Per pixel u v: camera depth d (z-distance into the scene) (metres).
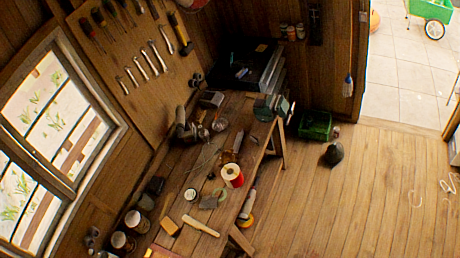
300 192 2.197
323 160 2.327
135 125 1.426
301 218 2.045
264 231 2.062
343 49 1.947
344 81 2.066
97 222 1.242
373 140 2.287
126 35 1.231
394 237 1.661
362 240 1.754
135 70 1.343
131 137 1.420
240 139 1.588
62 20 0.886
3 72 0.685
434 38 2.860
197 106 1.902
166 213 1.418
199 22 1.878
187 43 1.660
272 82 1.998
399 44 3.018
